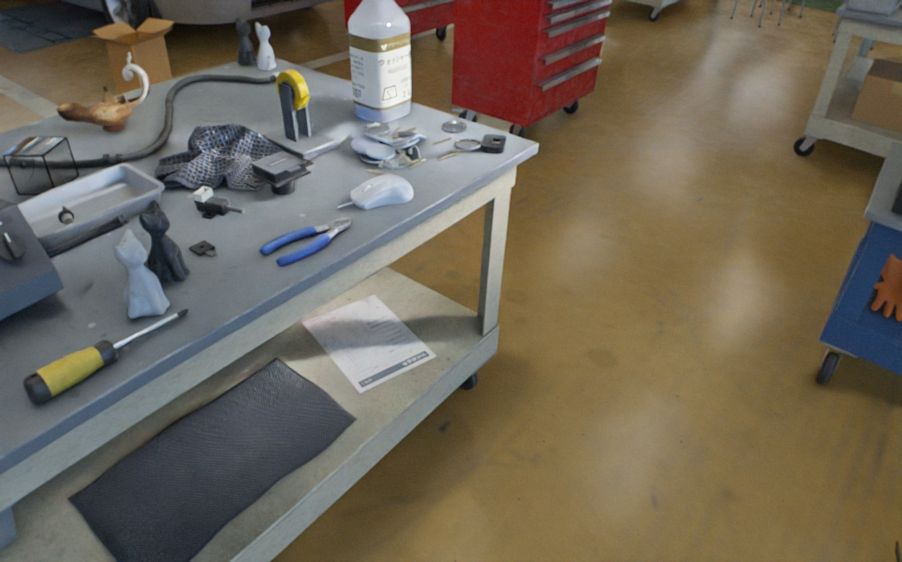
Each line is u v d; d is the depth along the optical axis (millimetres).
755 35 5007
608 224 2429
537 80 2777
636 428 1589
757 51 4595
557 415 1615
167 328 756
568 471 1475
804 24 5514
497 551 1305
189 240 917
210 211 978
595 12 2959
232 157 1088
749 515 1389
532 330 1890
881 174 1591
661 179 2763
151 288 752
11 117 3183
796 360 1817
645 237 2356
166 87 1451
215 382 1356
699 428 1596
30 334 737
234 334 827
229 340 825
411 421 1362
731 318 1970
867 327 1579
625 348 1837
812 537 1340
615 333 1892
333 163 1145
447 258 2201
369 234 948
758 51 4597
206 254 889
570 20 2800
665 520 1376
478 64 2882
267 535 1084
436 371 1401
